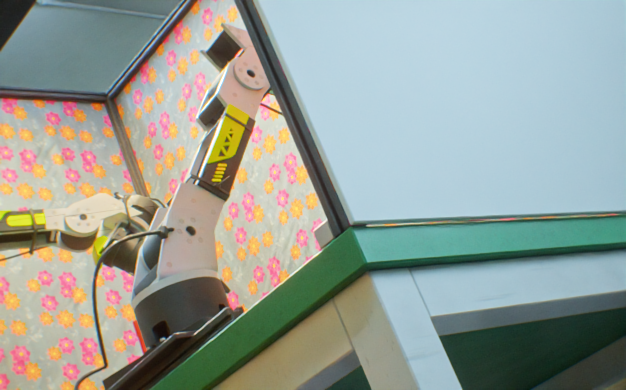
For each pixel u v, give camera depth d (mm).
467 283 904
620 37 1322
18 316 2141
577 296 995
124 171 2513
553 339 1393
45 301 2197
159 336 1149
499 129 1034
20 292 2172
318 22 944
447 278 892
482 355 1310
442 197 919
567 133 1112
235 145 1254
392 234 862
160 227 1127
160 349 1006
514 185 998
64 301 2224
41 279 2219
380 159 894
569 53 1213
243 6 923
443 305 870
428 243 884
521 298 940
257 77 1335
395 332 819
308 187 2123
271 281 2202
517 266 962
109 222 1754
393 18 1024
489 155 999
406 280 858
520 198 993
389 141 915
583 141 1124
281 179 2177
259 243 2227
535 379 1627
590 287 1016
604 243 1053
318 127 866
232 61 1333
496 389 1573
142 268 1174
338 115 891
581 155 1106
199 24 2357
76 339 2194
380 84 952
